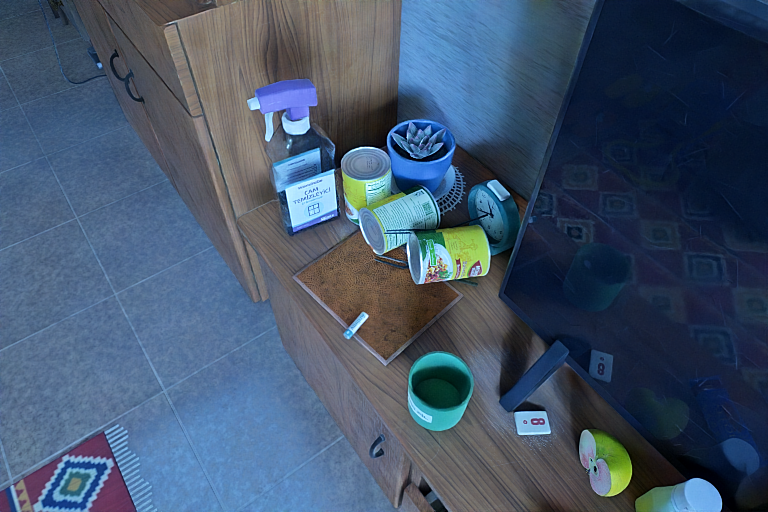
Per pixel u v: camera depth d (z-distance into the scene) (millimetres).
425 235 741
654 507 549
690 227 417
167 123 1054
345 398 874
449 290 773
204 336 1315
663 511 535
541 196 543
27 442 1148
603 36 402
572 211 516
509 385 686
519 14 730
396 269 796
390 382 686
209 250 1484
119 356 1278
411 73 1006
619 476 559
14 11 2284
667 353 501
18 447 1141
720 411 481
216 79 805
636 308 507
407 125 872
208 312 1358
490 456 629
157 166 1693
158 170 1682
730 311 423
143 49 896
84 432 1163
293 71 882
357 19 892
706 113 365
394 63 1011
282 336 1125
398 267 797
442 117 990
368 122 1075
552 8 682
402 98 1072
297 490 1095
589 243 518
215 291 1398
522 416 653
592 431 593
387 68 1009
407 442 638
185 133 942
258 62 830
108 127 1810
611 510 594
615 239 488
